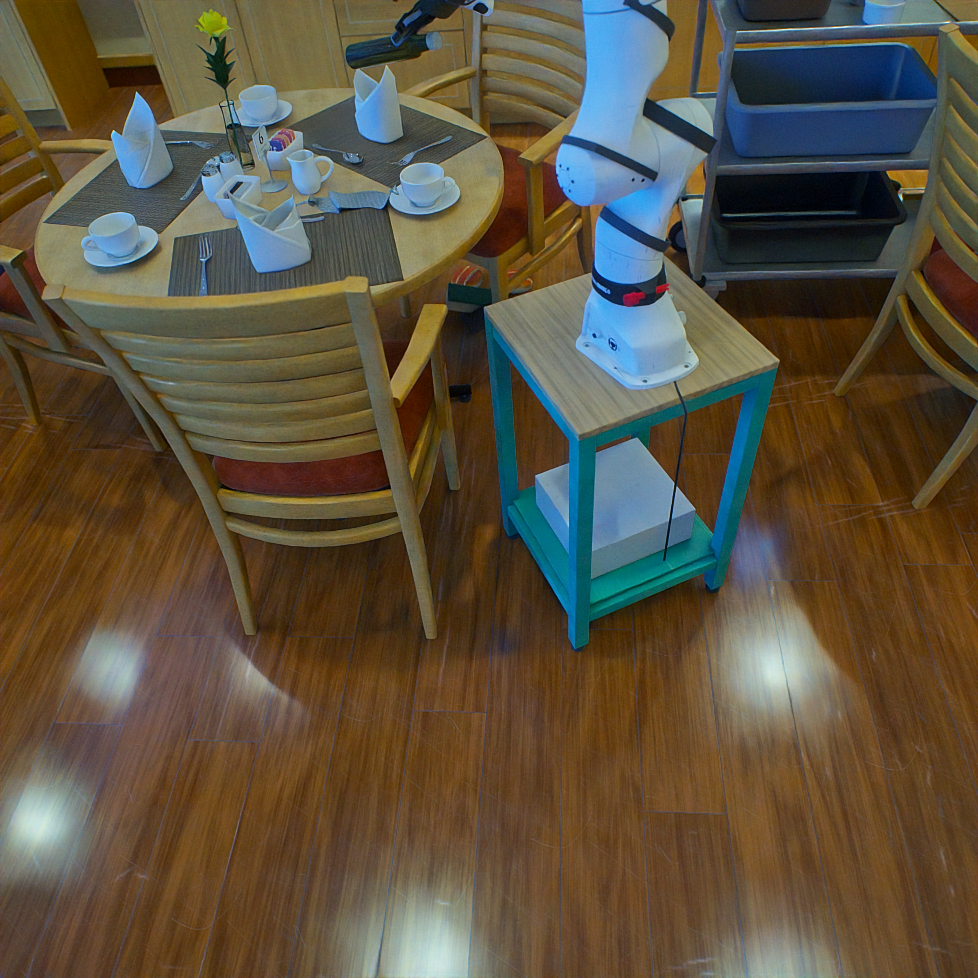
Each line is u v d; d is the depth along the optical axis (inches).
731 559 76.25
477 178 70.16
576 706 67.54
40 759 67.63
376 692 69.65
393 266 61.97
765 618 71.82
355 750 66.31
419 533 65.85
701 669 68.98
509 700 68.32
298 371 50.40
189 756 66.93
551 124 89.89
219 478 64.11
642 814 61.37
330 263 62.85
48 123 151.97
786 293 102.58
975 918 55.18
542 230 85.34
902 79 87.79
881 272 91.52
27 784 66.25
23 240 124.53
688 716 66.28
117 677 72.35
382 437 57.24
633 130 44.09
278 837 62.08
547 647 71.41
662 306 52.57
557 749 65.20
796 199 101.66
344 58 130.89
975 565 73.94
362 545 80.39
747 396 56.78
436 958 55.89
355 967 55.85
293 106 82.65
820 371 92.56
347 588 77.08
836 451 84.32
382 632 73.59
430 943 56.53
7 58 140.66
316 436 56.49
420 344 59.30
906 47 87.39
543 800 62.58
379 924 57.56
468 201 67.69
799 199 101.63
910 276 77.49
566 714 67.13
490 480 84.95
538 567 77.17
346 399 53.78
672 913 56.73
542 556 71.40
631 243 49.44
